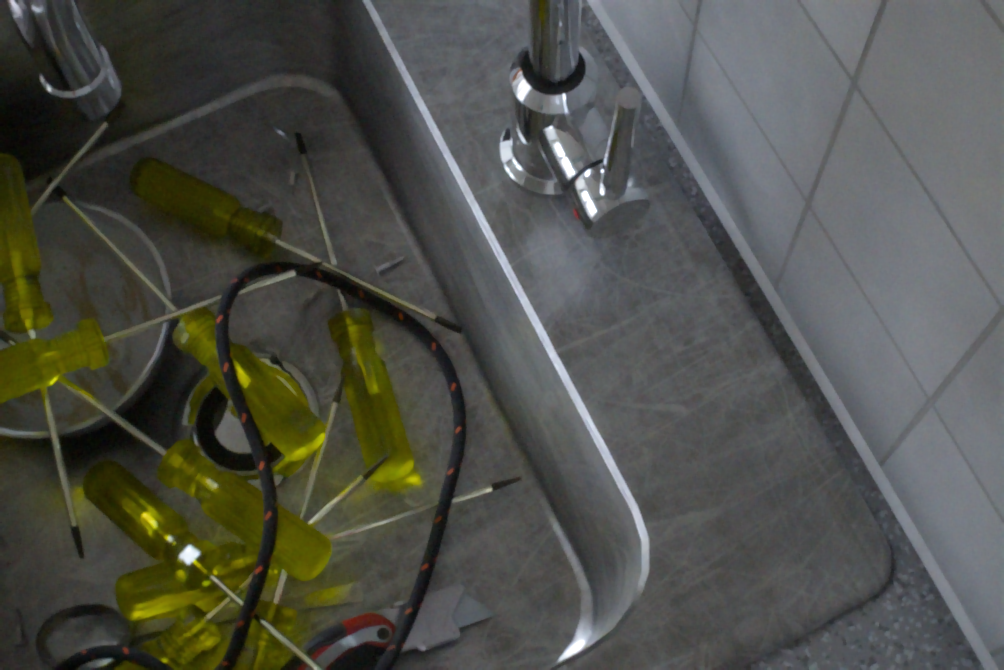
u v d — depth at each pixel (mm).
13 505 819
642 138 723
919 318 541
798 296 659
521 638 791
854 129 525
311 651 748
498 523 818
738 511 646
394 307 862
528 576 805
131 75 869
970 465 553
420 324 860
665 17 667
